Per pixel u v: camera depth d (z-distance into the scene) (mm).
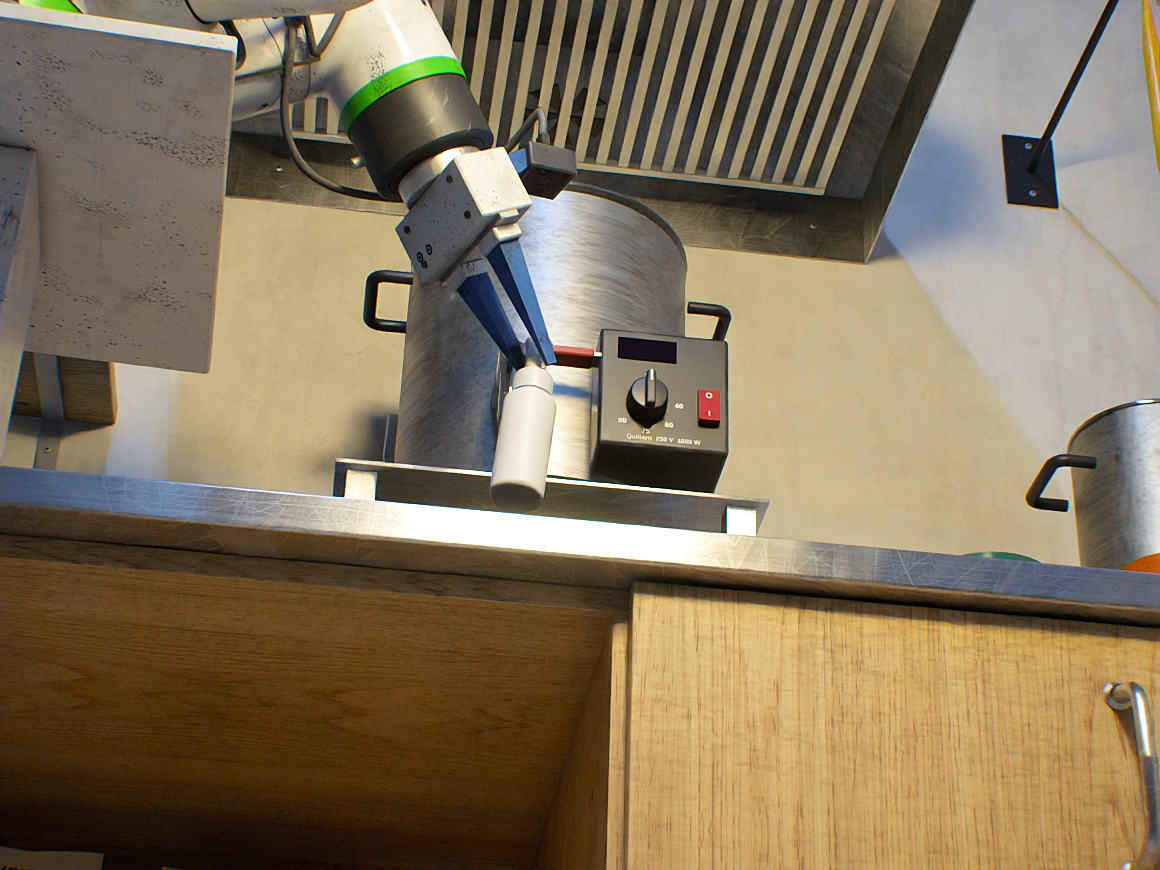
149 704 1646
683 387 1840
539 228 1965
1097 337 2464
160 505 1446
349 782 1762
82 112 1118
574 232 1966
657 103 2329
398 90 1671
